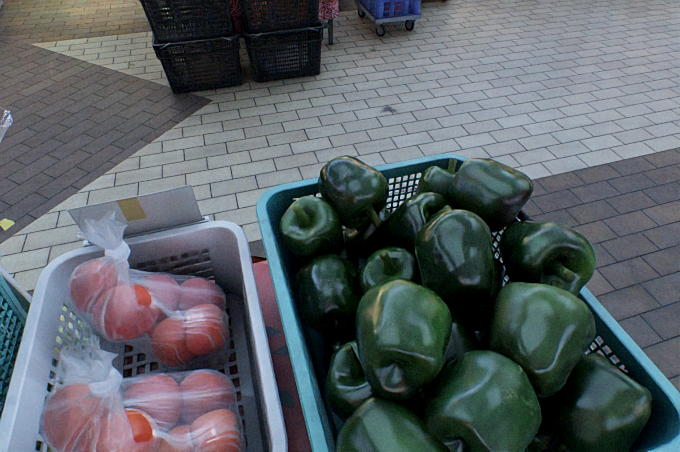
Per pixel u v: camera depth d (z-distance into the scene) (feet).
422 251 1.170
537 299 0.980
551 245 1.106
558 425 1.062
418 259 1.214
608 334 1.168
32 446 1.086
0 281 1.272
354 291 1.329
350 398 1.050
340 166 1.421
